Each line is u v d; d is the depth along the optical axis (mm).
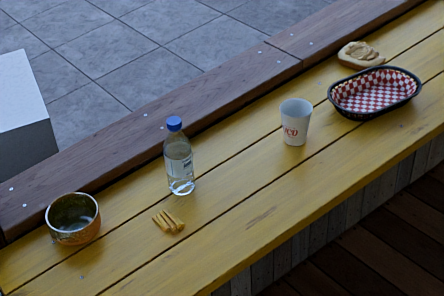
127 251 1384
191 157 1430
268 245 1334
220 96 1681
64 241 1388
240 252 1326
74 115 3390
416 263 2293
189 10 4061
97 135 1646
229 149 1583
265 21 3783
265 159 1531
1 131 1981
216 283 1291
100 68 3710
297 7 3842
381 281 2257
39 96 2096
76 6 4395
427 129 1510
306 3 3860
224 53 3594
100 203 1516
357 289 2250
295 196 1420
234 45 3641
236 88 1696
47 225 1408
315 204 1391
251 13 3886
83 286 1331
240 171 1514
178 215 1440
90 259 1385
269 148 1559
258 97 1743
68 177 1538
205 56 3605
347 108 1619
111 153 1579
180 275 1308
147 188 1527
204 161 1565
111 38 3960
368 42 1834
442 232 2374
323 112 1628
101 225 1459
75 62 3813
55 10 4405
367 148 1497
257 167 1515
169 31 3900
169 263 1337
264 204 1418
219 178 1509
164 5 4174
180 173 1436
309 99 1679
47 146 2059
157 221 1425
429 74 1670
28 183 1547
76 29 4137
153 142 1583
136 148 1576
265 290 2316
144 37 3897
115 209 1491
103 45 3911
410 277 2249
